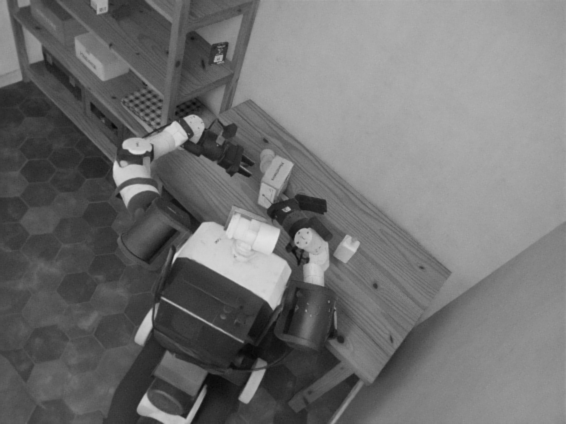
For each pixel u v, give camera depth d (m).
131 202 1.119
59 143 2.612
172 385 1.193
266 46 1.953
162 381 1.201
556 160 1.409
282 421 2.071
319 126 1.983
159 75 1.938
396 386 1.645
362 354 1.536
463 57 1.437
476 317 1.476
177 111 2.278
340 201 1.919
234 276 1.034
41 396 1.861
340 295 1.648
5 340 1.943
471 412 0.963
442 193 1.741
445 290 1.979
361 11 1.586
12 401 1.823
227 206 1.737
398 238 1.890
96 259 2.269
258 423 2.037
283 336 1.044
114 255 2.309
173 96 1.859
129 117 2.234
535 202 1.519
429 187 1.766
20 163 2.464
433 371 1.412
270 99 2.098
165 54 2.029
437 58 1.493
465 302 1.756
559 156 1.397
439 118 1.595
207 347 0.992
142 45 2.020
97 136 2.592
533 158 1.452
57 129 2.666
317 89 1.887
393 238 1.882
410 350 1.910
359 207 1.930
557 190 1.452
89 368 1.973
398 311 1.678
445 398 1.151
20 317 2.013
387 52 1.599
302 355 2.282
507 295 1.382
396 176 1.844
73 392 1.902
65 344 2.001
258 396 2.105
